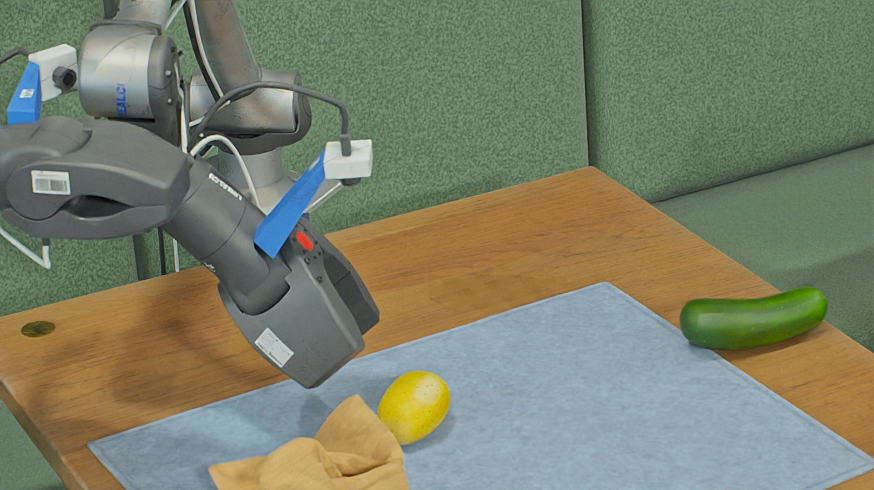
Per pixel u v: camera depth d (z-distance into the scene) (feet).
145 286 7.053
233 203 5.902
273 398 6.407
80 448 6.194
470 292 6.974
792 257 9.213
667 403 6.343
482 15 8.937
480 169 9.151
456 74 8.960
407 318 6.834
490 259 7.178
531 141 9.232
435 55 8.886
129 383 6.510
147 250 8.570
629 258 7.167
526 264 7.142
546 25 9.098
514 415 6.299
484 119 9.088
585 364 6.550
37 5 8.020
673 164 9.625
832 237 9.370
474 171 9.140
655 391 6.404
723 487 5.950
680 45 9.455
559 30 9.136
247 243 5.908
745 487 5.948
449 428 6.243
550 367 6.538
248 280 5.942
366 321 6.151
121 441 6.211
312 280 5.900
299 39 8.572
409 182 9.004
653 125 9.511
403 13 8.759
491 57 9.016
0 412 8.186
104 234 5.394
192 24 6.573
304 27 8.567
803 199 9.703
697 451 6.113
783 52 9.735
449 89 8.965
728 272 7.069
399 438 6.091
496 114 9.109
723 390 6.402
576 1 9.147
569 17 9.141
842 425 6.233
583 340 6.679
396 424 6.087
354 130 8.809
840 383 6.439
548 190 7.632
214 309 6.908
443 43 8.888
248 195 7.443
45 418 6.341
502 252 7.221
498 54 9.028
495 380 6.476
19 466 7.853
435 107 8.958
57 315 6.890
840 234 9.394
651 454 6.103
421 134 8.964
